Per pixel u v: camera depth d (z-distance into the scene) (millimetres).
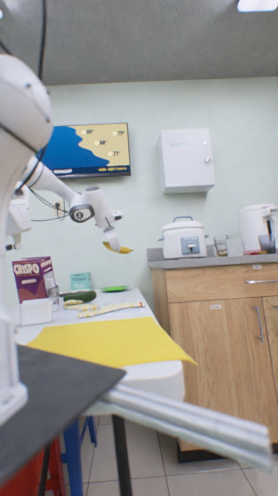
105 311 735
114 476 924
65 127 1641
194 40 1487
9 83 217
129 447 1066
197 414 203
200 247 1204
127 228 1610
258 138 1740
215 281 1021
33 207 1621
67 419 196
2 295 263
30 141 252
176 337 980
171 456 1002
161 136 1564
